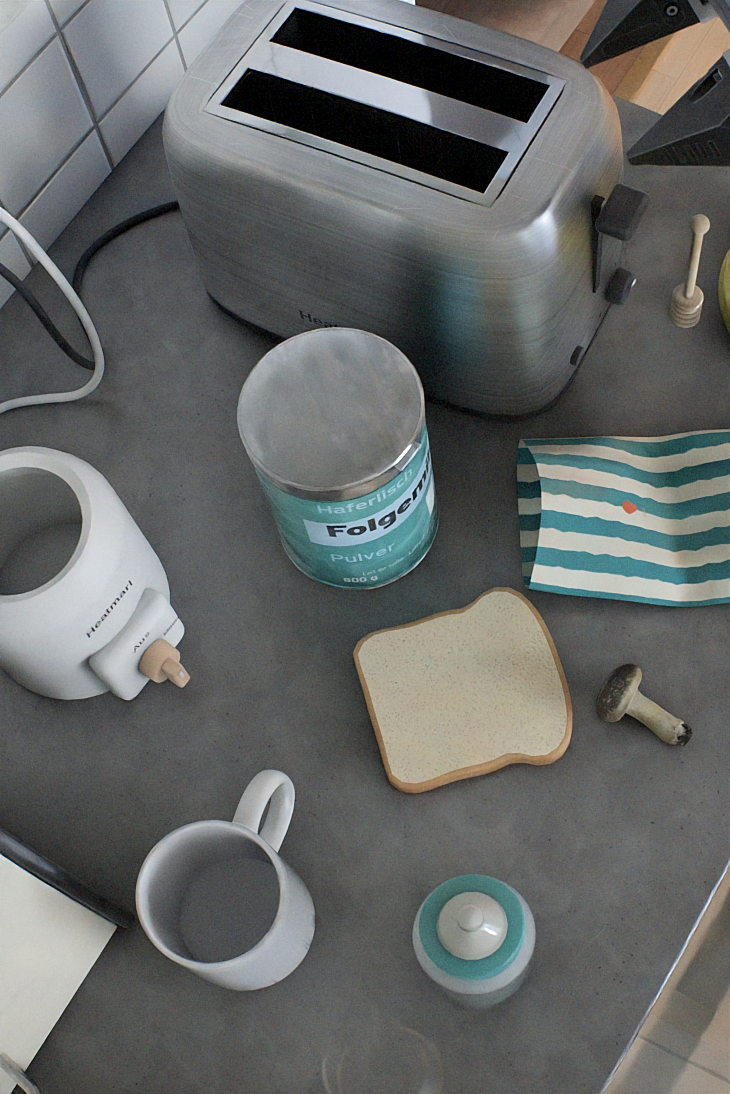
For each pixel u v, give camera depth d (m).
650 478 0.859
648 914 0.755
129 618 0.791
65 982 0.740
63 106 0.917
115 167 1.010
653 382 0.892
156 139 1.018
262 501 0.883
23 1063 0.733
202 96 0.782
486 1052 0.732
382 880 0.778
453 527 0.864
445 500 0.872
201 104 0.779
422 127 0.761
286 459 0.734
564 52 2.196
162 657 0.800
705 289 0.918
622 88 2.149
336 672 0.832
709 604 0.824
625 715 0.804
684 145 0.571
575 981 0.744
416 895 0.773
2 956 0.692
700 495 0.846
